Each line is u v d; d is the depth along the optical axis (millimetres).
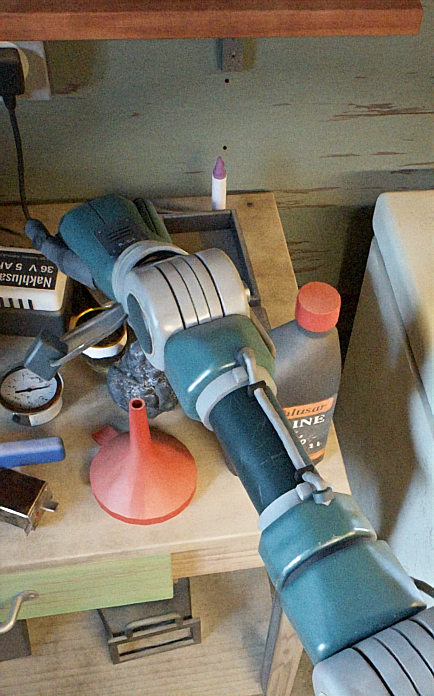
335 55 1018
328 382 827
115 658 1445
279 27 652
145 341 609
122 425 953
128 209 712
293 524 534
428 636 483
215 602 1538
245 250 1014
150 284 586
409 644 481
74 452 930
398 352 1080
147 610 1445
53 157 1054
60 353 615
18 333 982
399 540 1178
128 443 880
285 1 648
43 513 892
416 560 1118
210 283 595
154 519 895
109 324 644
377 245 1129
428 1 981
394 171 1183
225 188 1057
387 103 1091
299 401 836
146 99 1022
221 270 599
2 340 985
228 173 1132
